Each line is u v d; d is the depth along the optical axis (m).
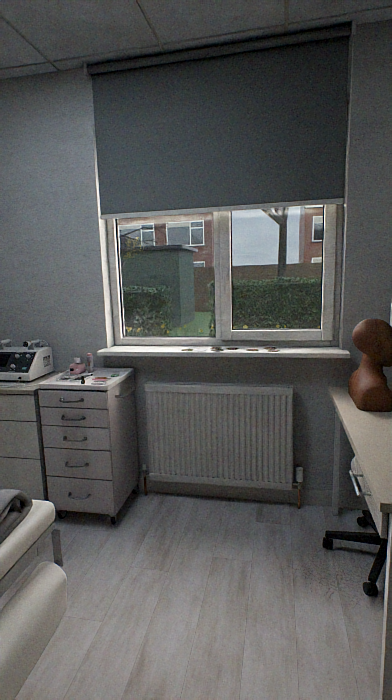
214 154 2.209
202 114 2.189
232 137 2.175
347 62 2.010
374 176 2.083
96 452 2.197
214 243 2.411
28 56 2.167
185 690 1.380
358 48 2.002
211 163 2.219
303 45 2.038
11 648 1.004
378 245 2.134
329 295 2.307
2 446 2.308
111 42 2.062
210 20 1.912
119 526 2.297
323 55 2.027
